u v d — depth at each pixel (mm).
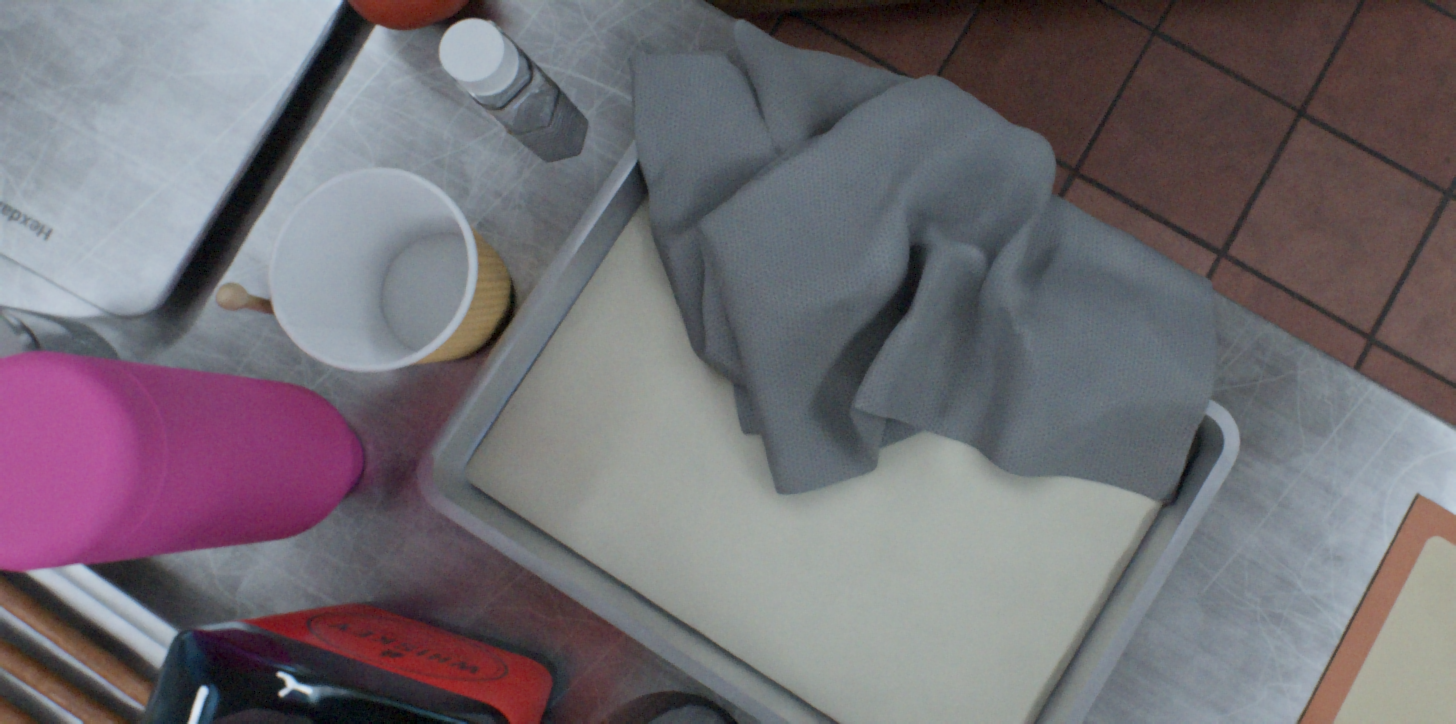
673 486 628
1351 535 632
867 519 627
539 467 629
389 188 576
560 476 628
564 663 622
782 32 1597
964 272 623
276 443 514
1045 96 1588
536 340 632
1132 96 1590
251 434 496
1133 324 624
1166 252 1564
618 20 664
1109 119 1586
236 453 483
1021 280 621
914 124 625
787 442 609
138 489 423
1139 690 622
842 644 619
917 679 617
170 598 625
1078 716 596
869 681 617
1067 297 623
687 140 630
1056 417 608
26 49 642
